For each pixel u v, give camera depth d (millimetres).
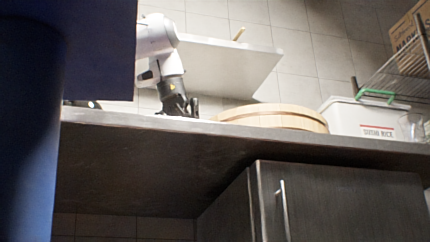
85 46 820
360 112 1741
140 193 1622
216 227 1588
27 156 665
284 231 1280
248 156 1416
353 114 1728
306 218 1315
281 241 1265
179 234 1848
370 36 2620
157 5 2298
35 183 661
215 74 2013
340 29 2579
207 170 1487
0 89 692
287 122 1443
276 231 1273
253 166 1363
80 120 1203
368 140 1433
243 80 2061
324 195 1362
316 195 1355
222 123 1316
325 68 2427
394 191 1437
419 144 1483
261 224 1280
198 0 2384
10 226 617
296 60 2396
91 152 1345
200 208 1776
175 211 1791
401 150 1452
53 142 715
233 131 1315
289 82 2323
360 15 2671
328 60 2457
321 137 1389
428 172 1586
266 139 1334
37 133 689
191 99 1396
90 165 1417
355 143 1415
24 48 729
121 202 1685
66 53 813
